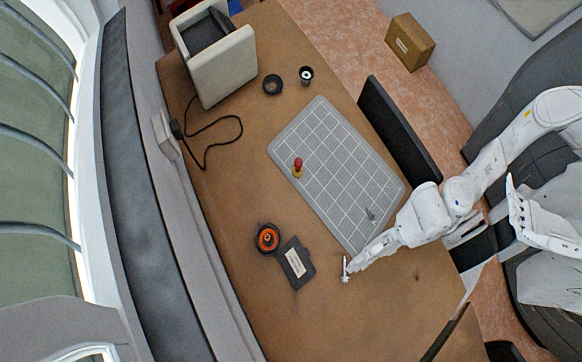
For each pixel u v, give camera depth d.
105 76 0.374
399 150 0.774
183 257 0.367
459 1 1.367
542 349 1.127
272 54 0.939
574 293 0.294
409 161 0.749
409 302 0.645
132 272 0.264
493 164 0.510
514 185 1.163
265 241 0.678
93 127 0.304
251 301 0.636
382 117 0.790
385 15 2.227
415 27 1.844
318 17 2.136
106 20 0.440
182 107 0.840
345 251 0.693
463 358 0.564
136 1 0.869
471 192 0.459
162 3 2.220
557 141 0.766
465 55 1.582
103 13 0.412
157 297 0.257
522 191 0.543
